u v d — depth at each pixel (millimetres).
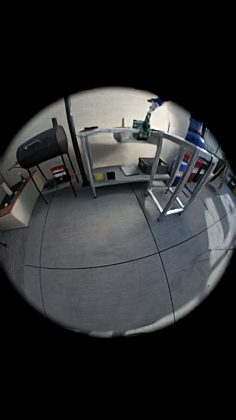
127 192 1340
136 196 1290
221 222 926
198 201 1226
